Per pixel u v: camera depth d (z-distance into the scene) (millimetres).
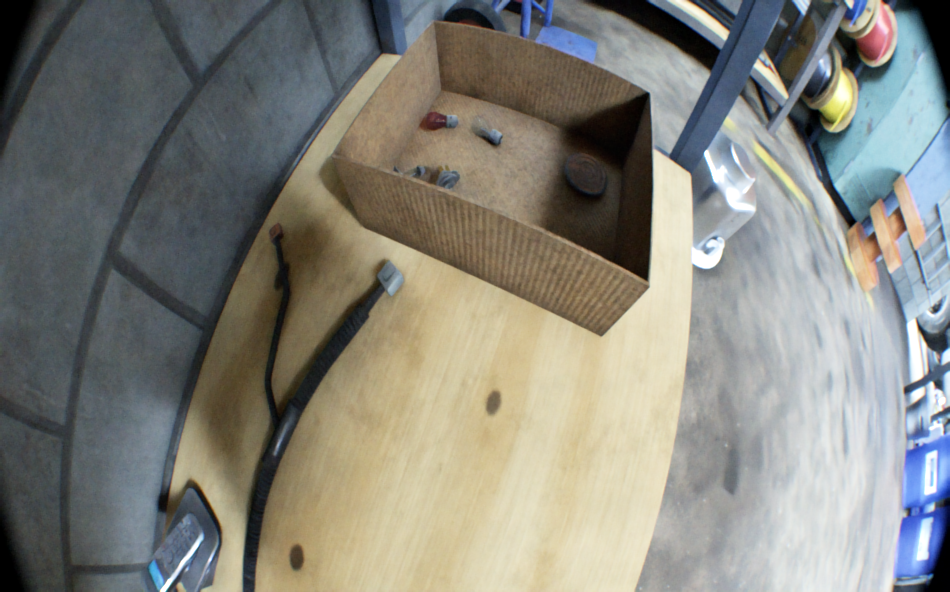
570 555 241
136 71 107
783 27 582
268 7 242
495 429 283
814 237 591
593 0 966
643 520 245
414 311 321
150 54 115
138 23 83
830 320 487
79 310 98
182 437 271
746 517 375
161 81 144
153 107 147
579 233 340
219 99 235
